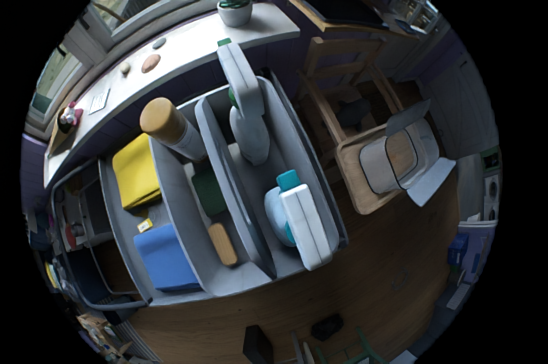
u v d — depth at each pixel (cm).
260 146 30.0
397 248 121.0
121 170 39.8
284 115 31.7
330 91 77.0
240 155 42.4
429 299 108.9
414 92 139.7
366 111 67.4
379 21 28.1
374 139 54.7
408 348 90.3
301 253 15.4
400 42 76.6
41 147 27.9
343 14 27.6
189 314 115.2
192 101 32.0
